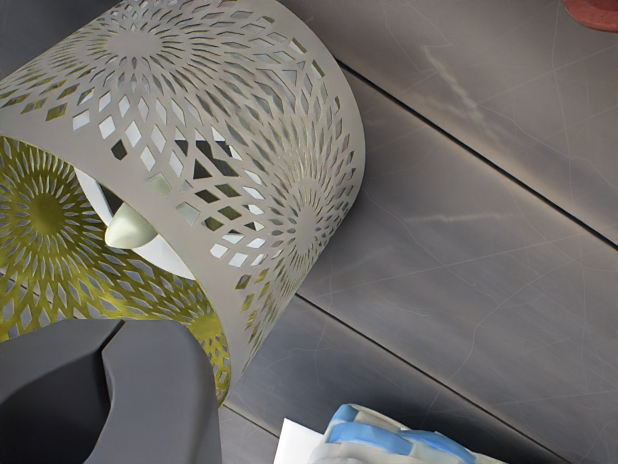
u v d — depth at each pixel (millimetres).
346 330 318
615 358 280
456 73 225
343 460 299
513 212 251
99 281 264
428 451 312
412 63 227
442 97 232
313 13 227
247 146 195
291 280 219
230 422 397
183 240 172
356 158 247
